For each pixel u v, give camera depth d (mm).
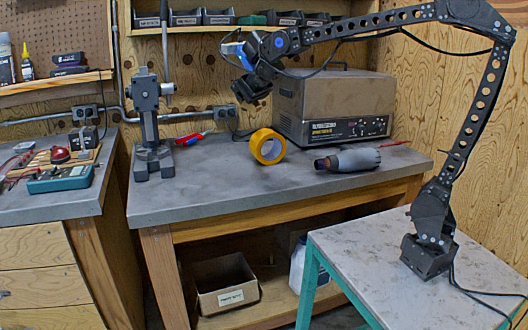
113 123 1172
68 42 968
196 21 975
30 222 585
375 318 491
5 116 982
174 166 912
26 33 888
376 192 1023
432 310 475
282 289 1242
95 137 874
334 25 575
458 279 539
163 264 826
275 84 1270
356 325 1265
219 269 1269
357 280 571
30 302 651
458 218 1062
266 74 725
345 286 589
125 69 1111
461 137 475
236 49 775
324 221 1425
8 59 837
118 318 797
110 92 1122
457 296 496
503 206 856
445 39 1004
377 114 1195
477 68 895
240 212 849
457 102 1011
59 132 1098
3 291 606
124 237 1109
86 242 676
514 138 794
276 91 1271
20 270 611
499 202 873
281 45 645
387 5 1262
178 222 792
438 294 510
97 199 629
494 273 535
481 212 952
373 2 1164
